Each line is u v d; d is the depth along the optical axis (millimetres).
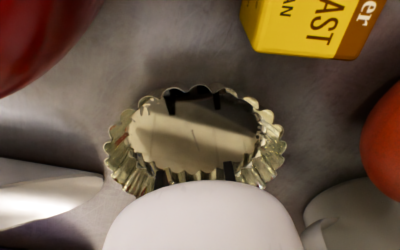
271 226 88
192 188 100
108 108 153
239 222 86
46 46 76
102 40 127
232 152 176
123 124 150
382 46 135
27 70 79
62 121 157
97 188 194
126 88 145
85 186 192
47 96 146
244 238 81
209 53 134
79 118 156
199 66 138
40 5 65
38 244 247
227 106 153
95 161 179
